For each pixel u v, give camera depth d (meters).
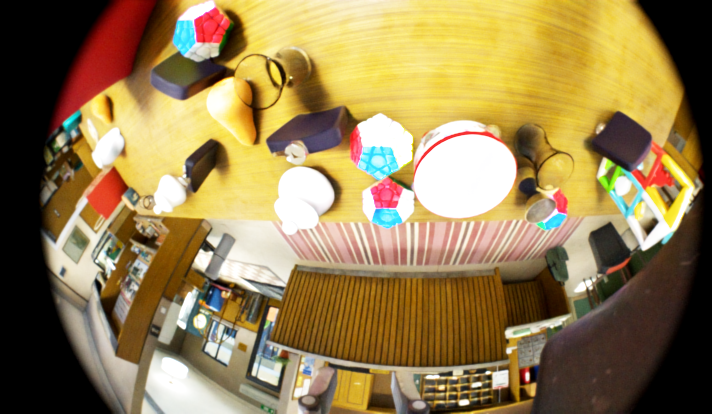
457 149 0.232
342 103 0.251
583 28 0.097
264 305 4.354
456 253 1.859
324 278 2.275
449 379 2.764
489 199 0.282
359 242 1.891
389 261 2.097
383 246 1.893
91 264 1.327
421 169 0.261
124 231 1.531
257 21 0.163
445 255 1.904
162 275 1.355
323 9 0.159
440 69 0.202
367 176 0.339
